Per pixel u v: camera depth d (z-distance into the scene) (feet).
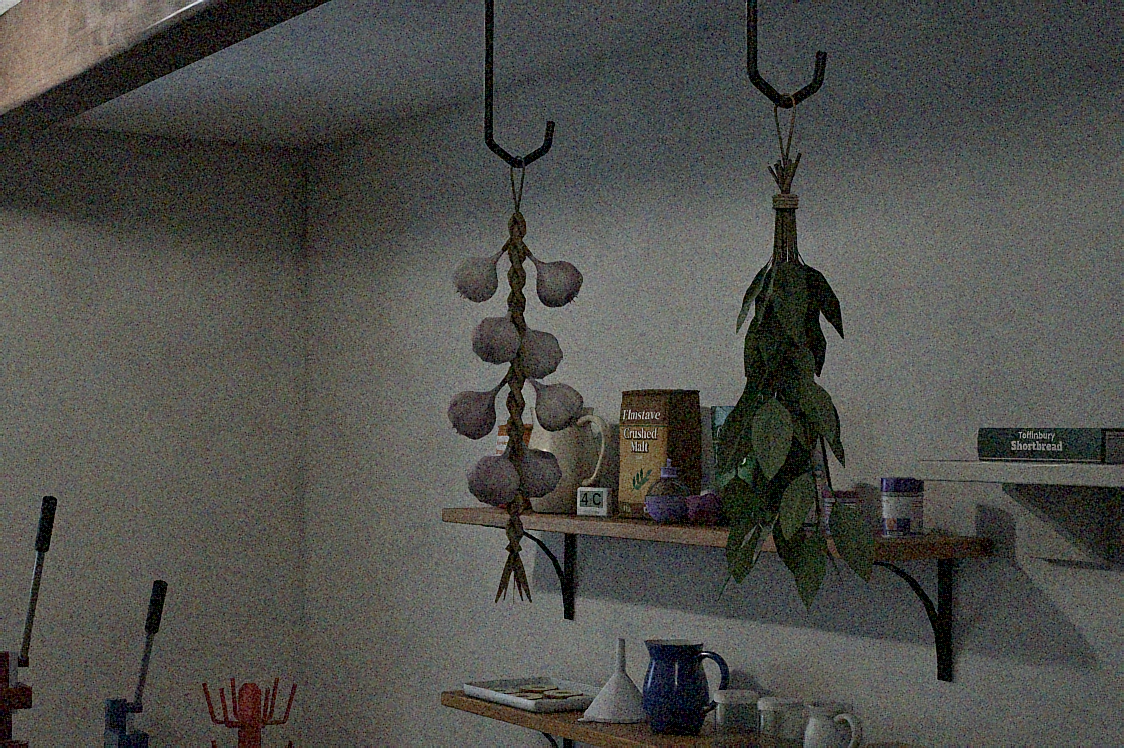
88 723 13.028
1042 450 7.002
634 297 10.299
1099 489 7.296
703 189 9.777
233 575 13.636
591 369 10.652
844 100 8.837
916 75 8.419
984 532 8.004
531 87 11.276
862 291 8.704
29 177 12.888
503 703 10.121
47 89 8.702
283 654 13.834
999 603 7.919
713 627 9.626
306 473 13.919
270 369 13.828
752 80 4.285
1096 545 7.281
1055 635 7.646
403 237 12.661
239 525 13.670
